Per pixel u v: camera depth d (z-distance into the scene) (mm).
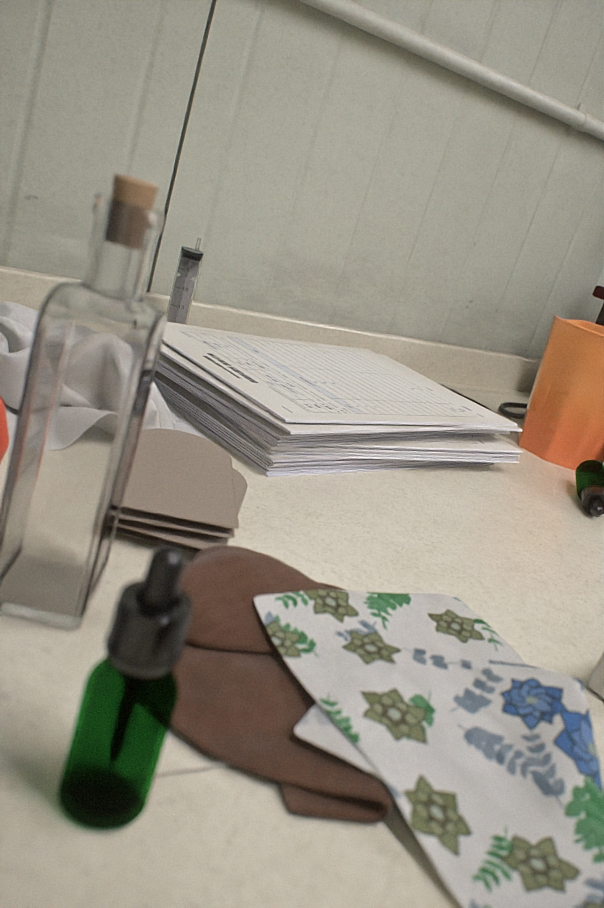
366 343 993
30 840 245
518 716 349
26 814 254
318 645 367
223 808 280
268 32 775
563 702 354
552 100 993
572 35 991
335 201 899
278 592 390
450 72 913
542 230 1110
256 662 355
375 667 361
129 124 738
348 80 845
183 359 643
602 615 530
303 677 345
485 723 346
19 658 321
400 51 865
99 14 685
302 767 302
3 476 460
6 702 296
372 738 319
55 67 683
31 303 740
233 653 359
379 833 291
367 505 586
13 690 303
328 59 822
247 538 478
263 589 386
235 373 633
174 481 465
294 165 851
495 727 345
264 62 785
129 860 250
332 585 449
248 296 887
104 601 374
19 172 704
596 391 828
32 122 692
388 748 317
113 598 379
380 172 917
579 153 1087
